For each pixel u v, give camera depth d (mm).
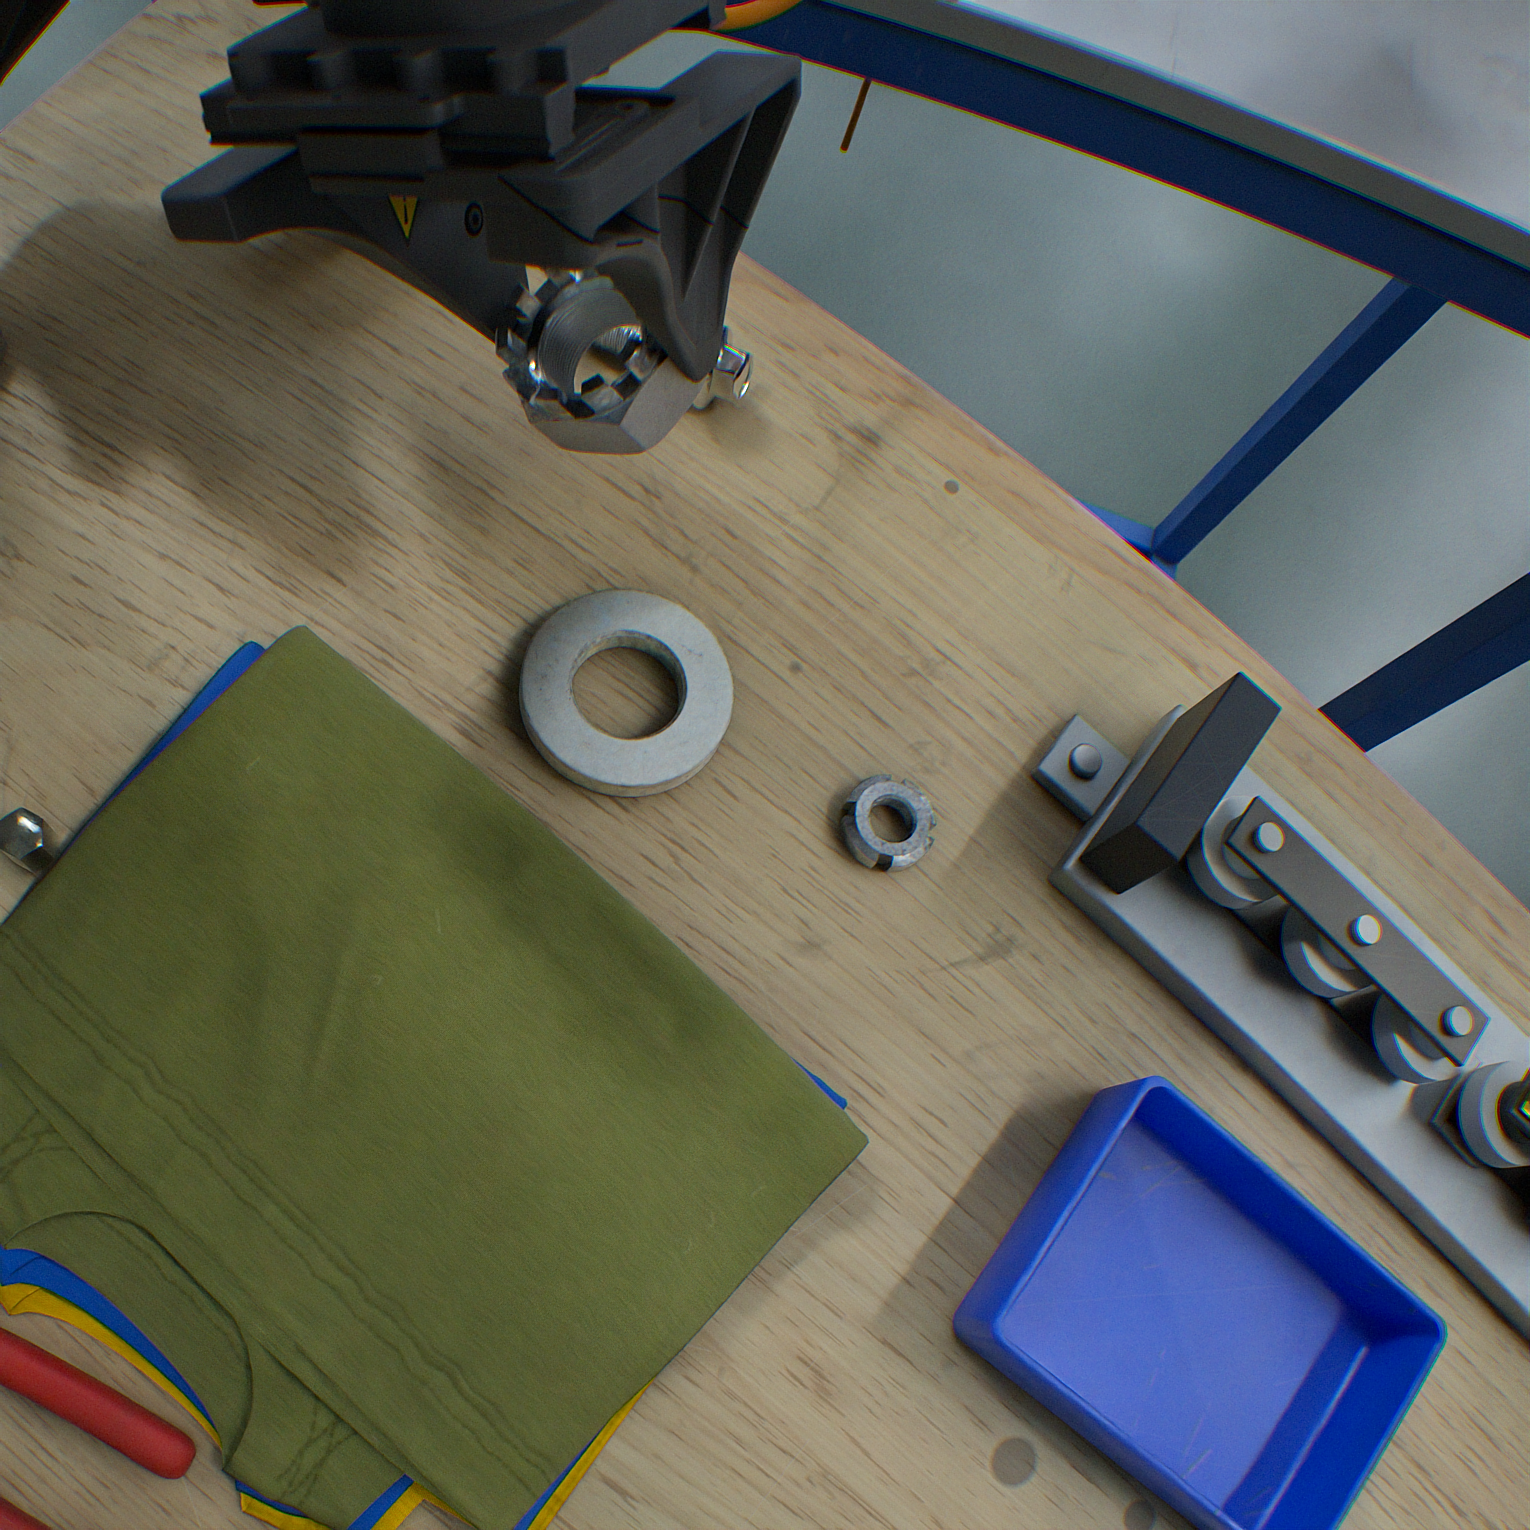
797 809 357
